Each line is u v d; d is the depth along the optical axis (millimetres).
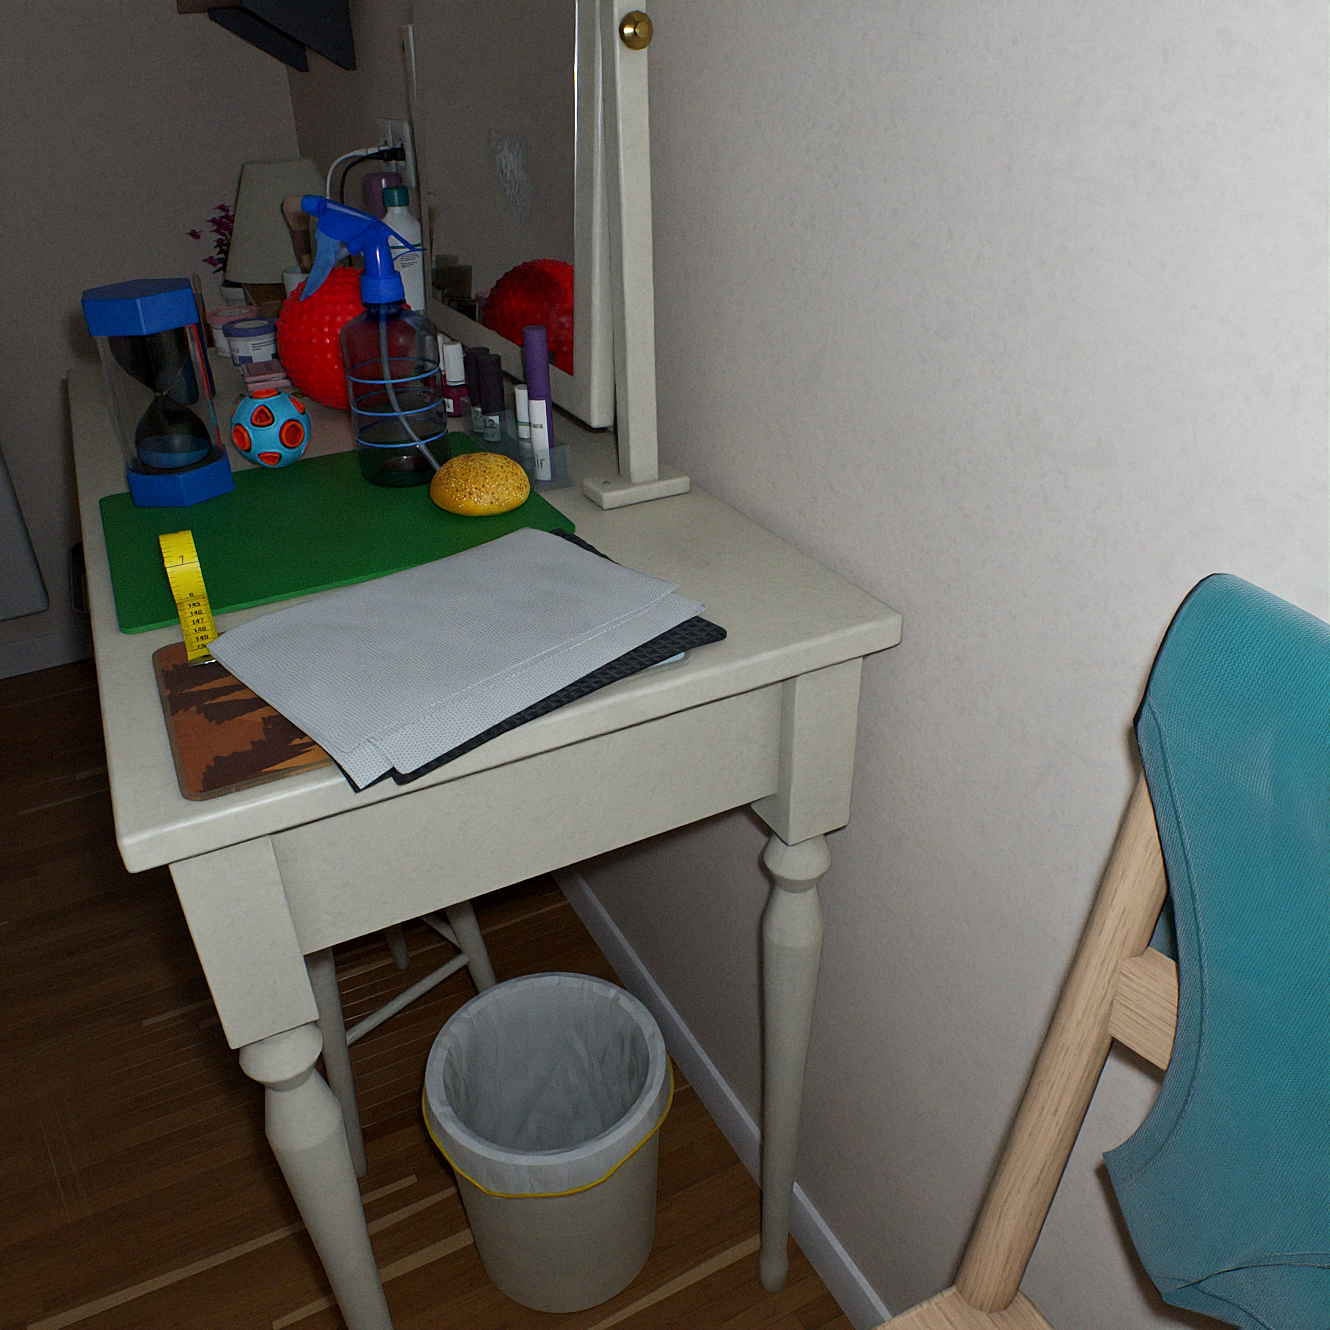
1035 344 526
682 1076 1270
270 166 1442
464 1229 1105
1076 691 561
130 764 539
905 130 567
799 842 734
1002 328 542
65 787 1801
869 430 663
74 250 1875
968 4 505
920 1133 821
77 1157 1181
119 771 534
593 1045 1076
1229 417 441
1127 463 494
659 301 863
